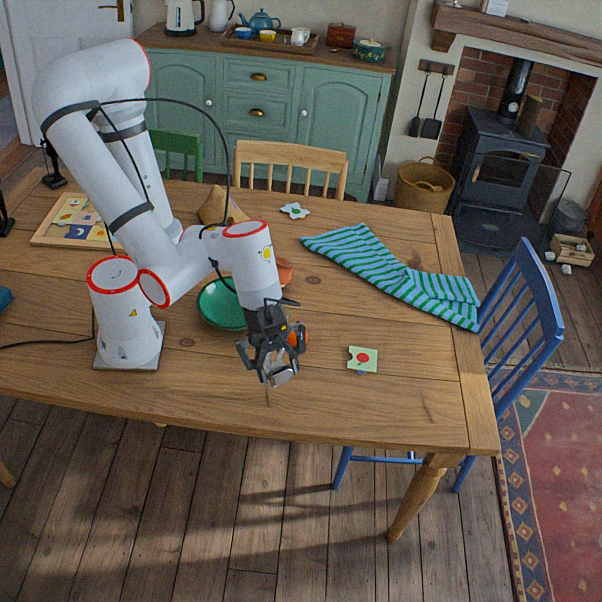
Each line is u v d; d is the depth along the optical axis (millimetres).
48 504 1440
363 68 2485
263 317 821
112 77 813
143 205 800
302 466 1728
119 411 975
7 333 1051
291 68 2502
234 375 1084
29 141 3086
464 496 1722
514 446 1906
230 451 1726
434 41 2445
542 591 1468
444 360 1210
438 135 2795
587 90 2673
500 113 2877
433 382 1154
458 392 1141
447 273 1470
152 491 1556
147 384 1026
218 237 852
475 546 1579
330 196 3092
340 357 1170
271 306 853
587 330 2508
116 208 774
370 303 1324
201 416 992
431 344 1244
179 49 2422
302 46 2553
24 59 2673
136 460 1629
